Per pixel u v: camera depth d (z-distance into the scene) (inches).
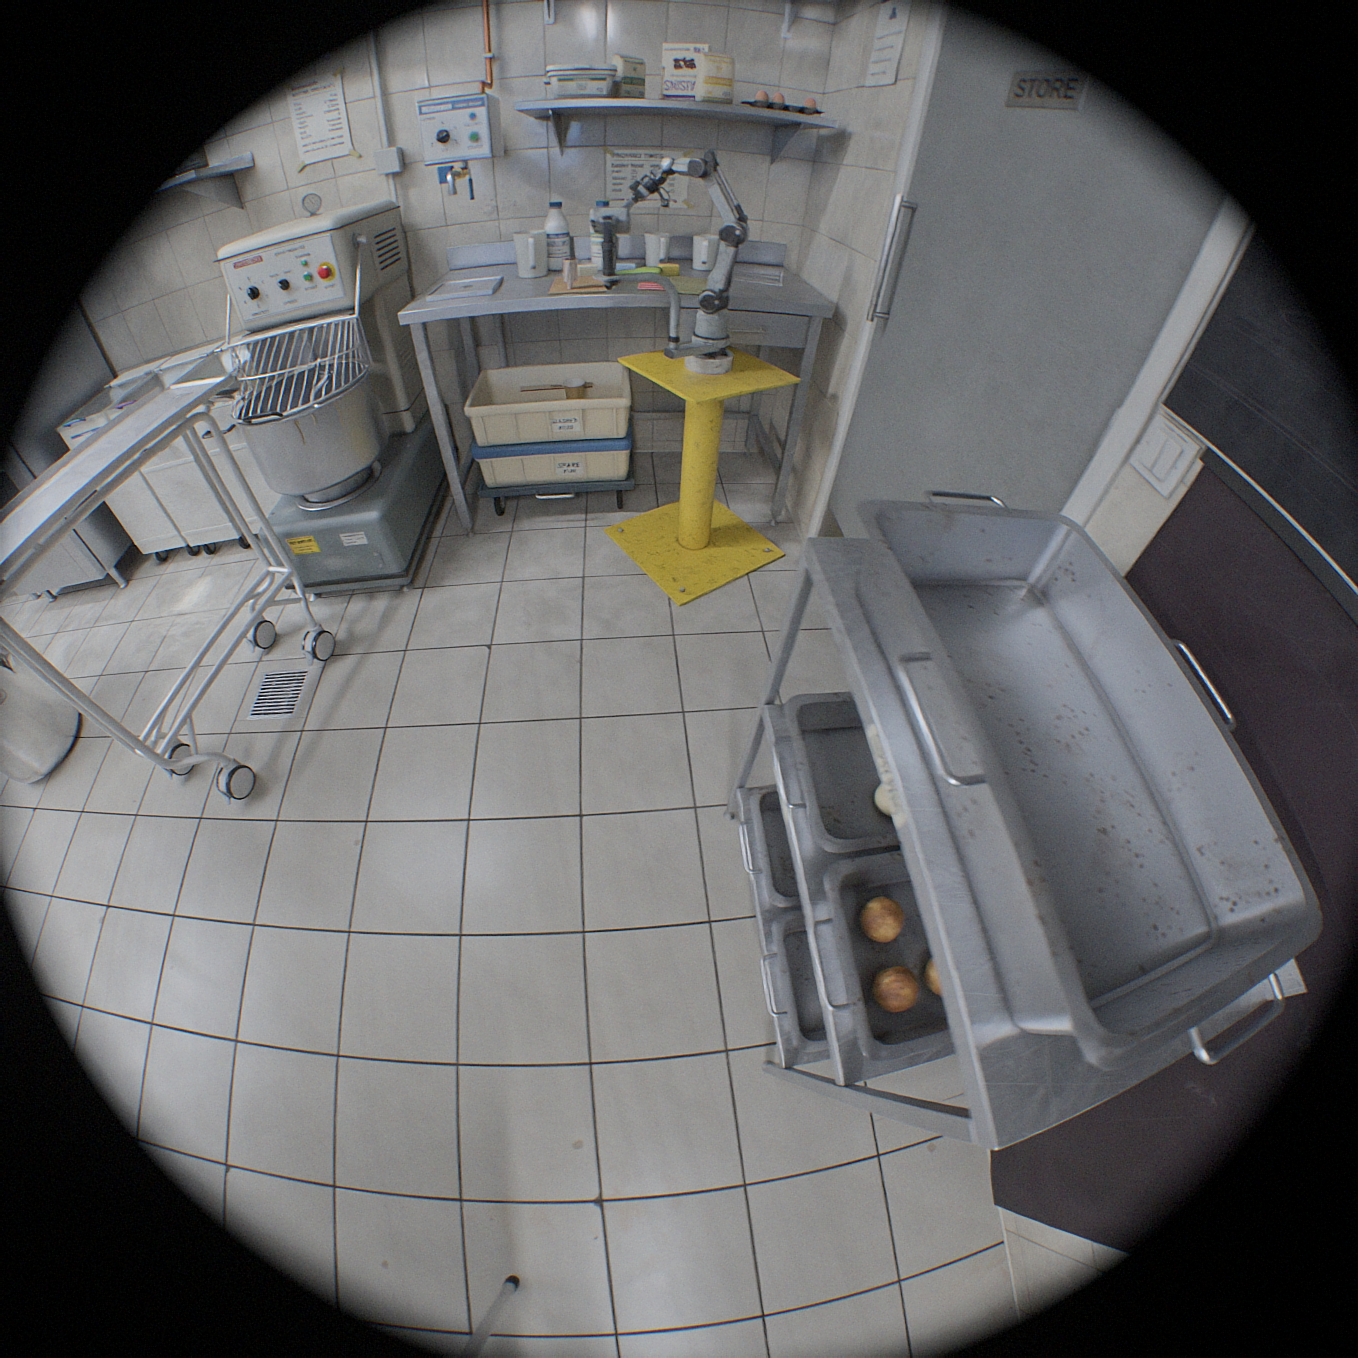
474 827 49.86
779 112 41.75
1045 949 11.03
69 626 61.30
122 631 61.51
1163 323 18.66
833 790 31.58
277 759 51.89
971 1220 29.32
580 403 65.68
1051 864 15.32
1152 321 19.28
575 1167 32.31
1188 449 18.93
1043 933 10.39
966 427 37.92
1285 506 14.22
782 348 80.54
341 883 44.67
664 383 52.36
